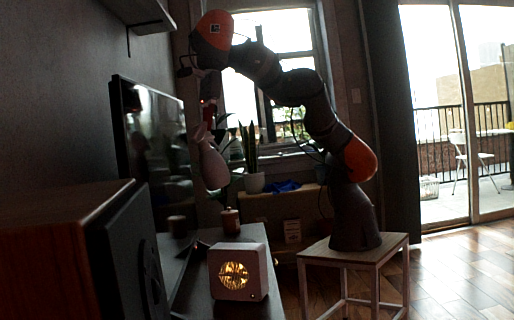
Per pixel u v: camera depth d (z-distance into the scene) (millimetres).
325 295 2480
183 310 1141
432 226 3366
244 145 2955
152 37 2303
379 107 2978
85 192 263
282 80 1571
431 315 1964
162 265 992
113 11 1471
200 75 1339
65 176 972
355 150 1653
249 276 1145
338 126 1650
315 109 1574
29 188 778
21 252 160
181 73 1306
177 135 1495
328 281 2700
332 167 1756
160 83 2443
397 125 3007
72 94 1064
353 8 3031
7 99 714
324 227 2916
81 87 1137
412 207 3059
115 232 184
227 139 3276
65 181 968
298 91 1537
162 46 2625
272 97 1607
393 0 2928
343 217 1740
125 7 1450
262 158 3087
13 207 225
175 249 1190
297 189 2883
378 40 2937
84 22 1183
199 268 1508
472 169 3282
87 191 267
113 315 171
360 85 3084
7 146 704
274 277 1334
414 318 1975
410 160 3017
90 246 168
